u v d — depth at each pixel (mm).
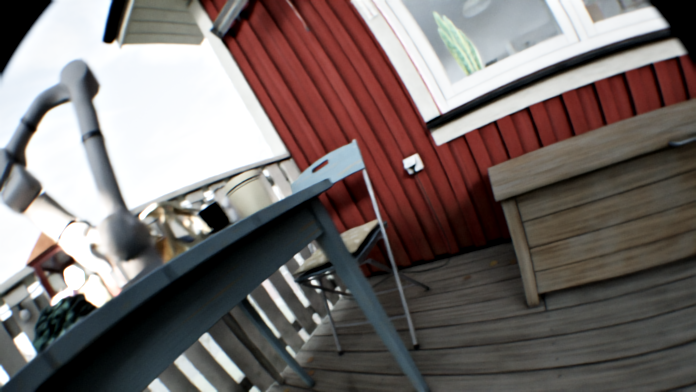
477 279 1106
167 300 251
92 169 275
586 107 716
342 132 1334
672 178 345
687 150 285
